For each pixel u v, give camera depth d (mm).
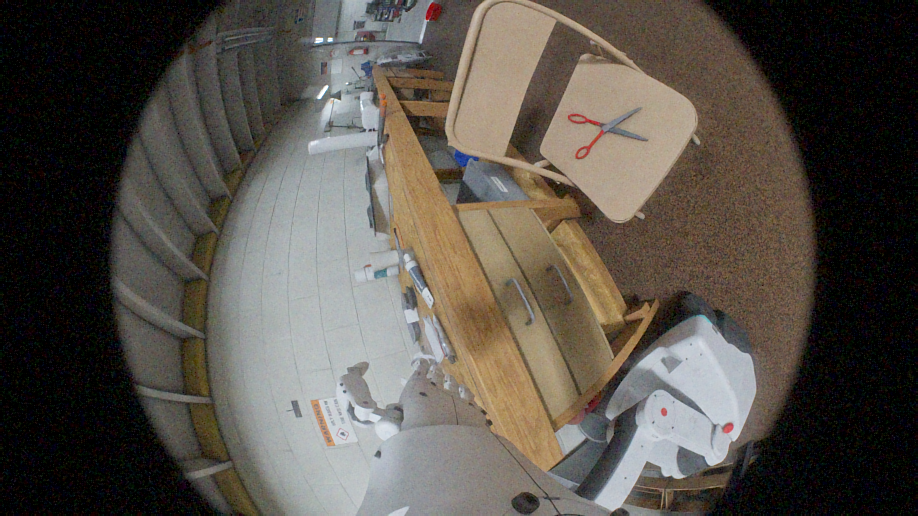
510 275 442
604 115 364
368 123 856
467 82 360
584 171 485
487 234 486
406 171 499
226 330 577
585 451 679
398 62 1884
